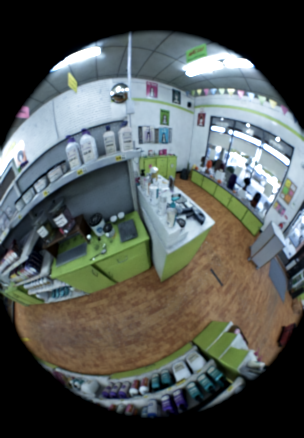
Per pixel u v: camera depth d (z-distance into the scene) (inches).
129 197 36.82
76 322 26.04
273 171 35.97
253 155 53.62
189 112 92.52
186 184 132.90
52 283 21.60
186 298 42.33
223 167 92.76
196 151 133.45
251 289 35.52
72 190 22.35
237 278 44.25
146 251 39.02
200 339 22.90
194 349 18.68
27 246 10.19
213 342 15.88
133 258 35.90
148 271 53.60
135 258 36.66
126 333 29.56
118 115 67.55
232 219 83.87
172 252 24.95
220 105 52.41
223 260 55.10
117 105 58.06
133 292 45.00
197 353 15.86
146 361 19.55
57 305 27.40
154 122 91.31
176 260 33.02
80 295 34.75
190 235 27.25
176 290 45.81
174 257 29.08
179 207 31.11
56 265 20.44
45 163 11.32
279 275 28.77
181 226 22.98
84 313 31.65
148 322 34.54
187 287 46.44
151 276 51.58
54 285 21.95
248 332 16.82
